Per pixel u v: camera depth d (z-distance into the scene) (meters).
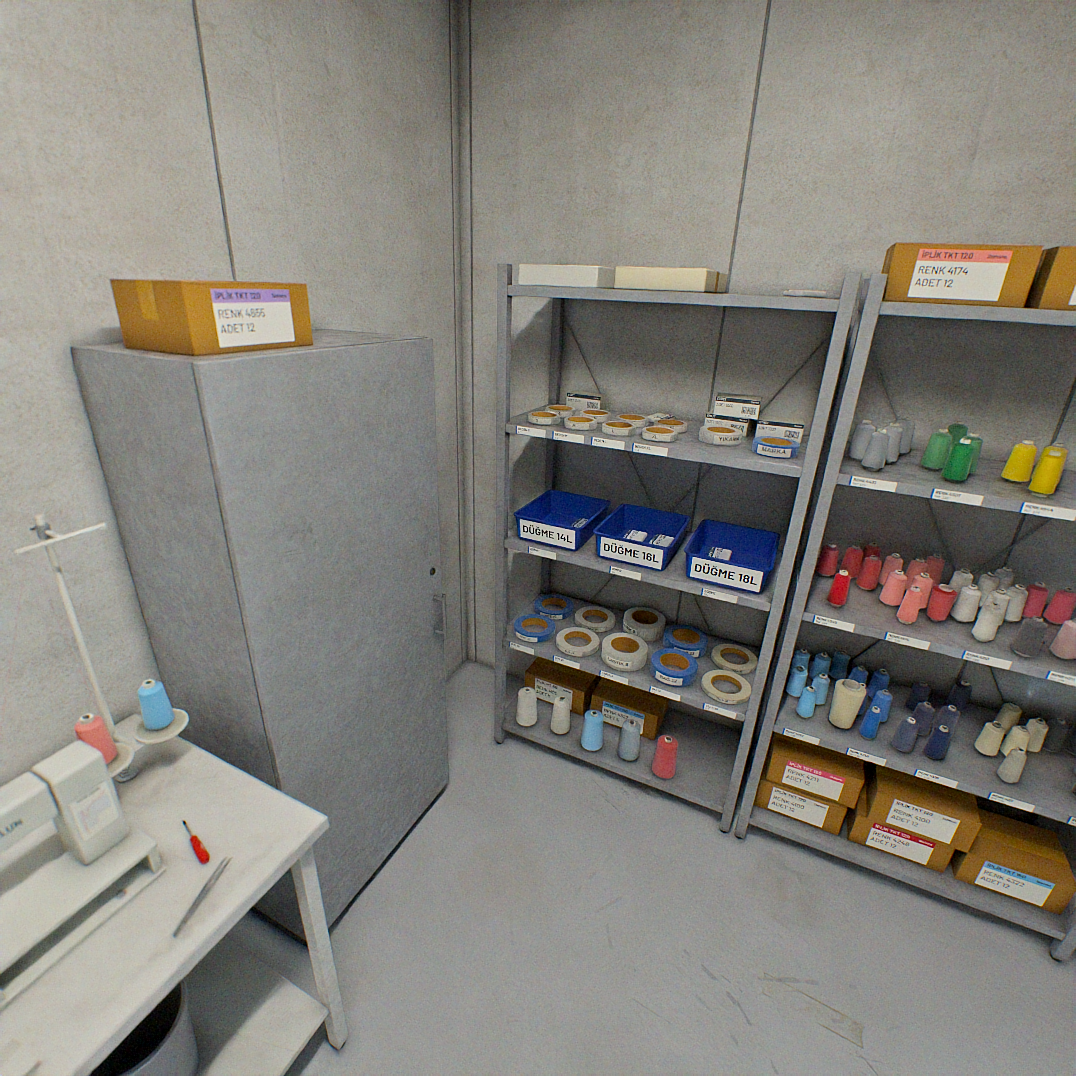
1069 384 1.589
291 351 1.181
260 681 1.262
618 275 1.616
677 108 1.777
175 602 1.303
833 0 1.529
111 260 1.185
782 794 2.013
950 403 1.729
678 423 1.940
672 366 2.057
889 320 1.726
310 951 1.305
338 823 1.626
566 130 1.940
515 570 2.694
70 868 0.966
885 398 1.801
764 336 1.893
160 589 1.313
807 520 2.035
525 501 2.536
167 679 1.457
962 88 1.478
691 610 2.361
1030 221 1.509
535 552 2.048
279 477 1.195
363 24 1.623
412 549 1.681
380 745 1.739
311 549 1.319
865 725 1.799
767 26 1.610
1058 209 1.477
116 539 1.312
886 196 1.626
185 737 1.530
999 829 1.861
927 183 1.577
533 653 2.218
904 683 2.079
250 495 1.140
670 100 1.777
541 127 1.971
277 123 1.453
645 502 2.286
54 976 0.878
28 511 1.145
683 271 1.538
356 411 1.359
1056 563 1.748
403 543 1.635
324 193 1.629
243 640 1.229
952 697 1.939
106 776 0.967
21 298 1.063
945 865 1.836
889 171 1.604
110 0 1.084
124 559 1.337
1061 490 1.454
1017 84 1.430
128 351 1.093
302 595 1.323
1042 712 1.907
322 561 1.359
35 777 0.899
